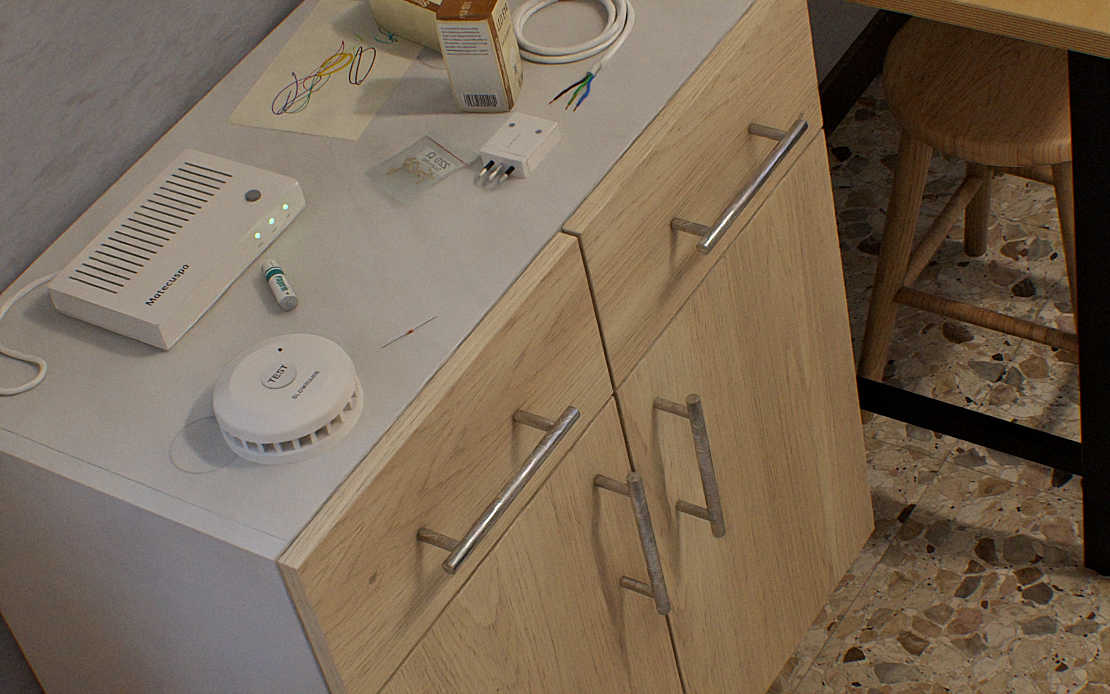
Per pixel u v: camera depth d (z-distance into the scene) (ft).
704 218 6.210
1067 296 8.935
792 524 7.289
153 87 6.255
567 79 6.128
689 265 6.211
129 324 5.632
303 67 6.387
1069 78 6.448
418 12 6.249
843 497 7.589
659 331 6.168
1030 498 8.234
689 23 6.213
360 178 5.982
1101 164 6.603
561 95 6.075
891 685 7.755
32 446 5.471
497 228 5.737
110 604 5.760
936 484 8.364
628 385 6.104
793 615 7.505
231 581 5.260
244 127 6.237
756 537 7.080
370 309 5.604
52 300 5.854
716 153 6.166
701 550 6.769
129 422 5.469
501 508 5.429
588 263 5.750
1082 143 6.589
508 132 5.912
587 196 5.781
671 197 6.020
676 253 6.129
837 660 7.873
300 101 6.273
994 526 8.172
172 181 5.958
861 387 8.005
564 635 6.187
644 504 6.048
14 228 5.950
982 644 7.807
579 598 6.201
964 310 8.090
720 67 6.059
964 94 7.617
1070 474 8.280
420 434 5.313
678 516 6.576
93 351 5.680
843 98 9.910
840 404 7.352
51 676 6.366
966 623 7.884
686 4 6.278
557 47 6.241
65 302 5.740
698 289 6.297
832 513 7.546
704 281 6.315
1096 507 7.668
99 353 5.671
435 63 6.289
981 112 7.532
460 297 5.577
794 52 6.396
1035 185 9.431
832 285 7.045
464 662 5.772
